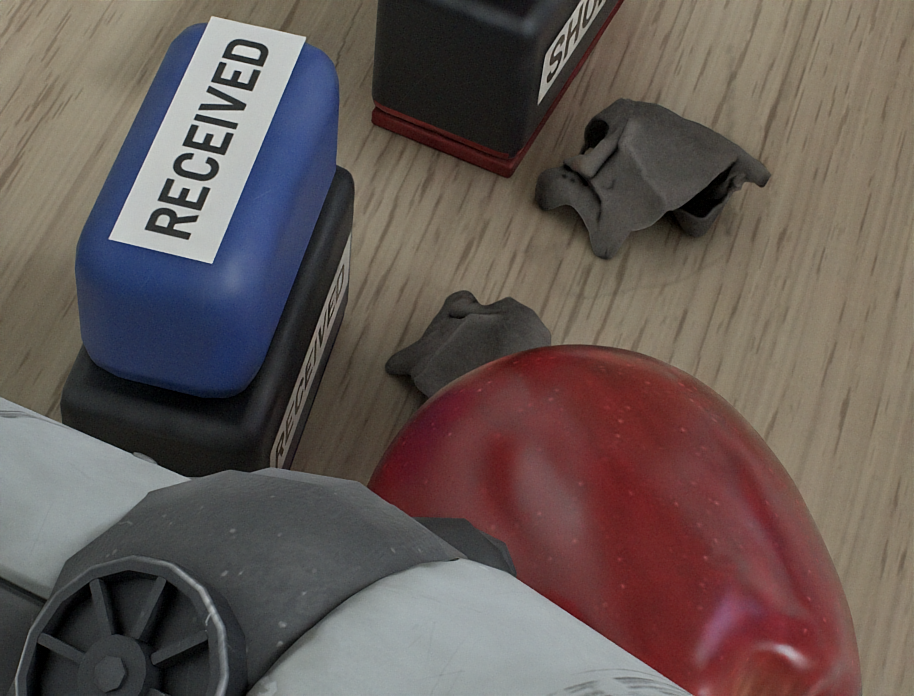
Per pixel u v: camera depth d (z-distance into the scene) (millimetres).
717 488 290
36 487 157
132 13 446
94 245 310
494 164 423
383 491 302
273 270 318
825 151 437
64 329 392
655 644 275
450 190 421
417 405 388
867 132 441
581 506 283
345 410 386
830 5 465
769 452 310
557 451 289
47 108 427
